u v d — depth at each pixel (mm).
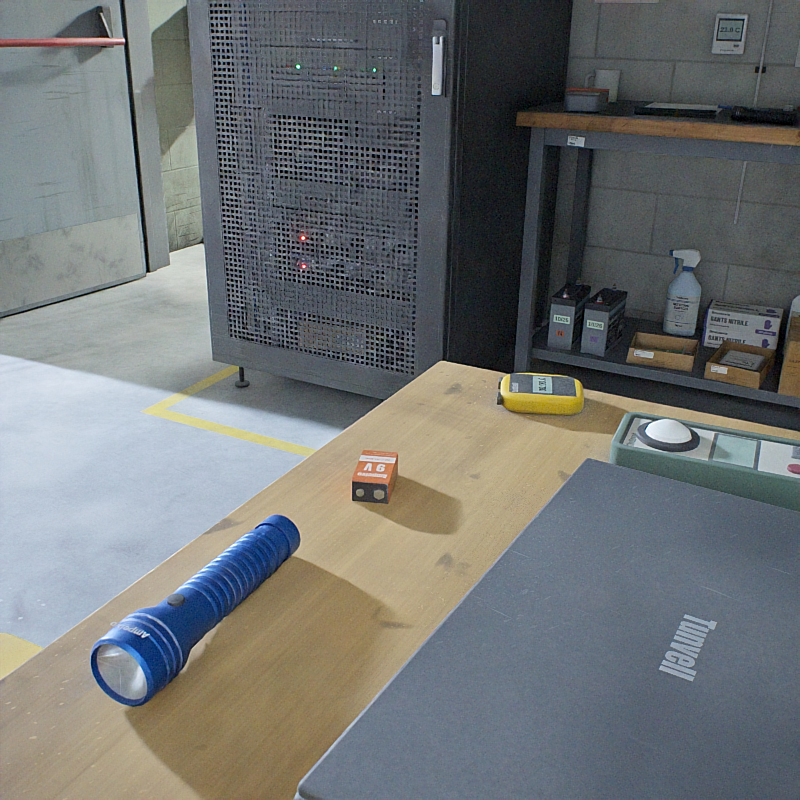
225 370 2964
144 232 4002
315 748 393
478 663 411
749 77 2593
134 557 1934
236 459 2370
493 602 454
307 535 554
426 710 382
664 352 2534
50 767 380
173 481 2252
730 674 406
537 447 674
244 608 485
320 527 563
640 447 614
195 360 3046
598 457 660
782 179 2645
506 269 2672
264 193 2630
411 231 2277
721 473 586
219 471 2306
